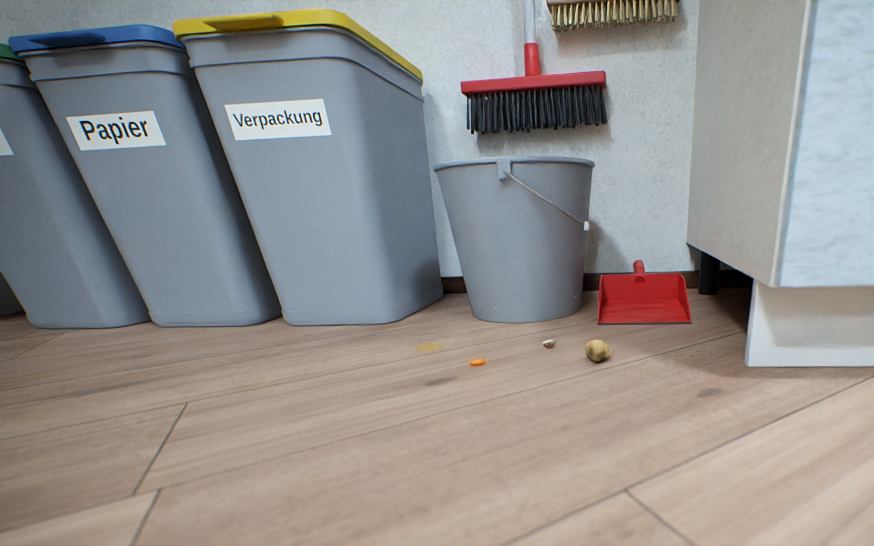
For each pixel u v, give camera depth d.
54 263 0.742
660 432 0.348
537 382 0.460
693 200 0.826
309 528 0.256
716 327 0.638
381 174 0.679
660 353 0.535
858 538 0.231
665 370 0.479
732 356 0.515
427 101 0.867
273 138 0.624
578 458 0.317
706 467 0.299
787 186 0.363
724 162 0.577
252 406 0.429
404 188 0.757
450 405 0.413
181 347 0.648
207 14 0.848
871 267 0.368
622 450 0.325
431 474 0.304
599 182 0.891
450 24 0.814
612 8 0.752
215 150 0.678
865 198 0.349
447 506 0.270
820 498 0.264
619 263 0.948
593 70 0.819
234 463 0.329
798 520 0.246
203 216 0.684
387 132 0.694
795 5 0.341
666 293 0.812
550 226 0.649
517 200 0.618
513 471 0.304
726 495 0.270
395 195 0.725
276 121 0.614
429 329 0.693
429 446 0.341
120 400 0.458
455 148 0.894
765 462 0.302
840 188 0.348
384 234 0.694
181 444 0.360
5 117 0.647
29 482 0.315
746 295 0.850
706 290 0.866
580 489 0.281
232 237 0.714
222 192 0.692
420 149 0.818
